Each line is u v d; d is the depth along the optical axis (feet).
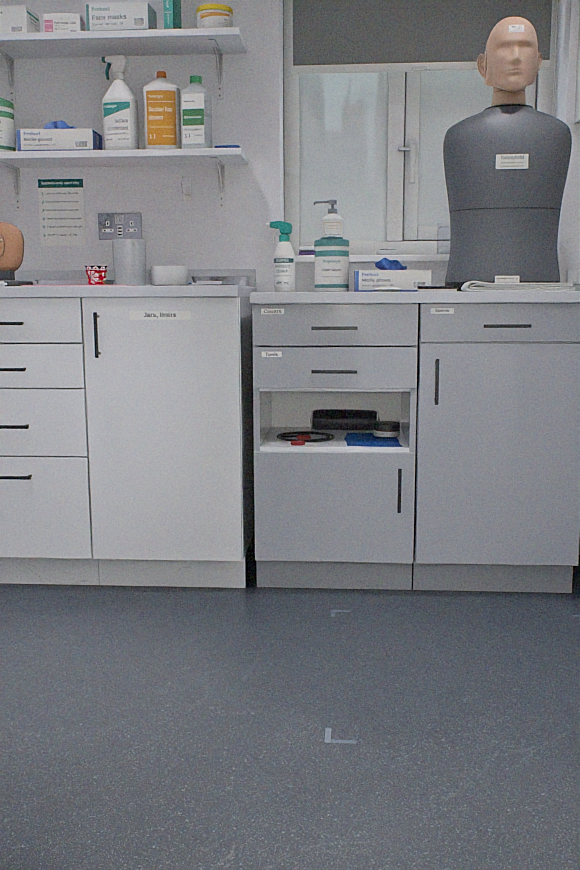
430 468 7.937
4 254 8.693
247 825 4.635
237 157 8.534
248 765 5.229
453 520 8.002
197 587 8.443
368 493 8.016
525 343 7.698
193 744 5.477
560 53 8.975
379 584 8.357
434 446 7.901
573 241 8.918
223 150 8.372
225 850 4.426
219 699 6.089
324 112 9.472
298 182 9.535
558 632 7.275
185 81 8.923
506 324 7.568
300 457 8.004
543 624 7.453
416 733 5.603
